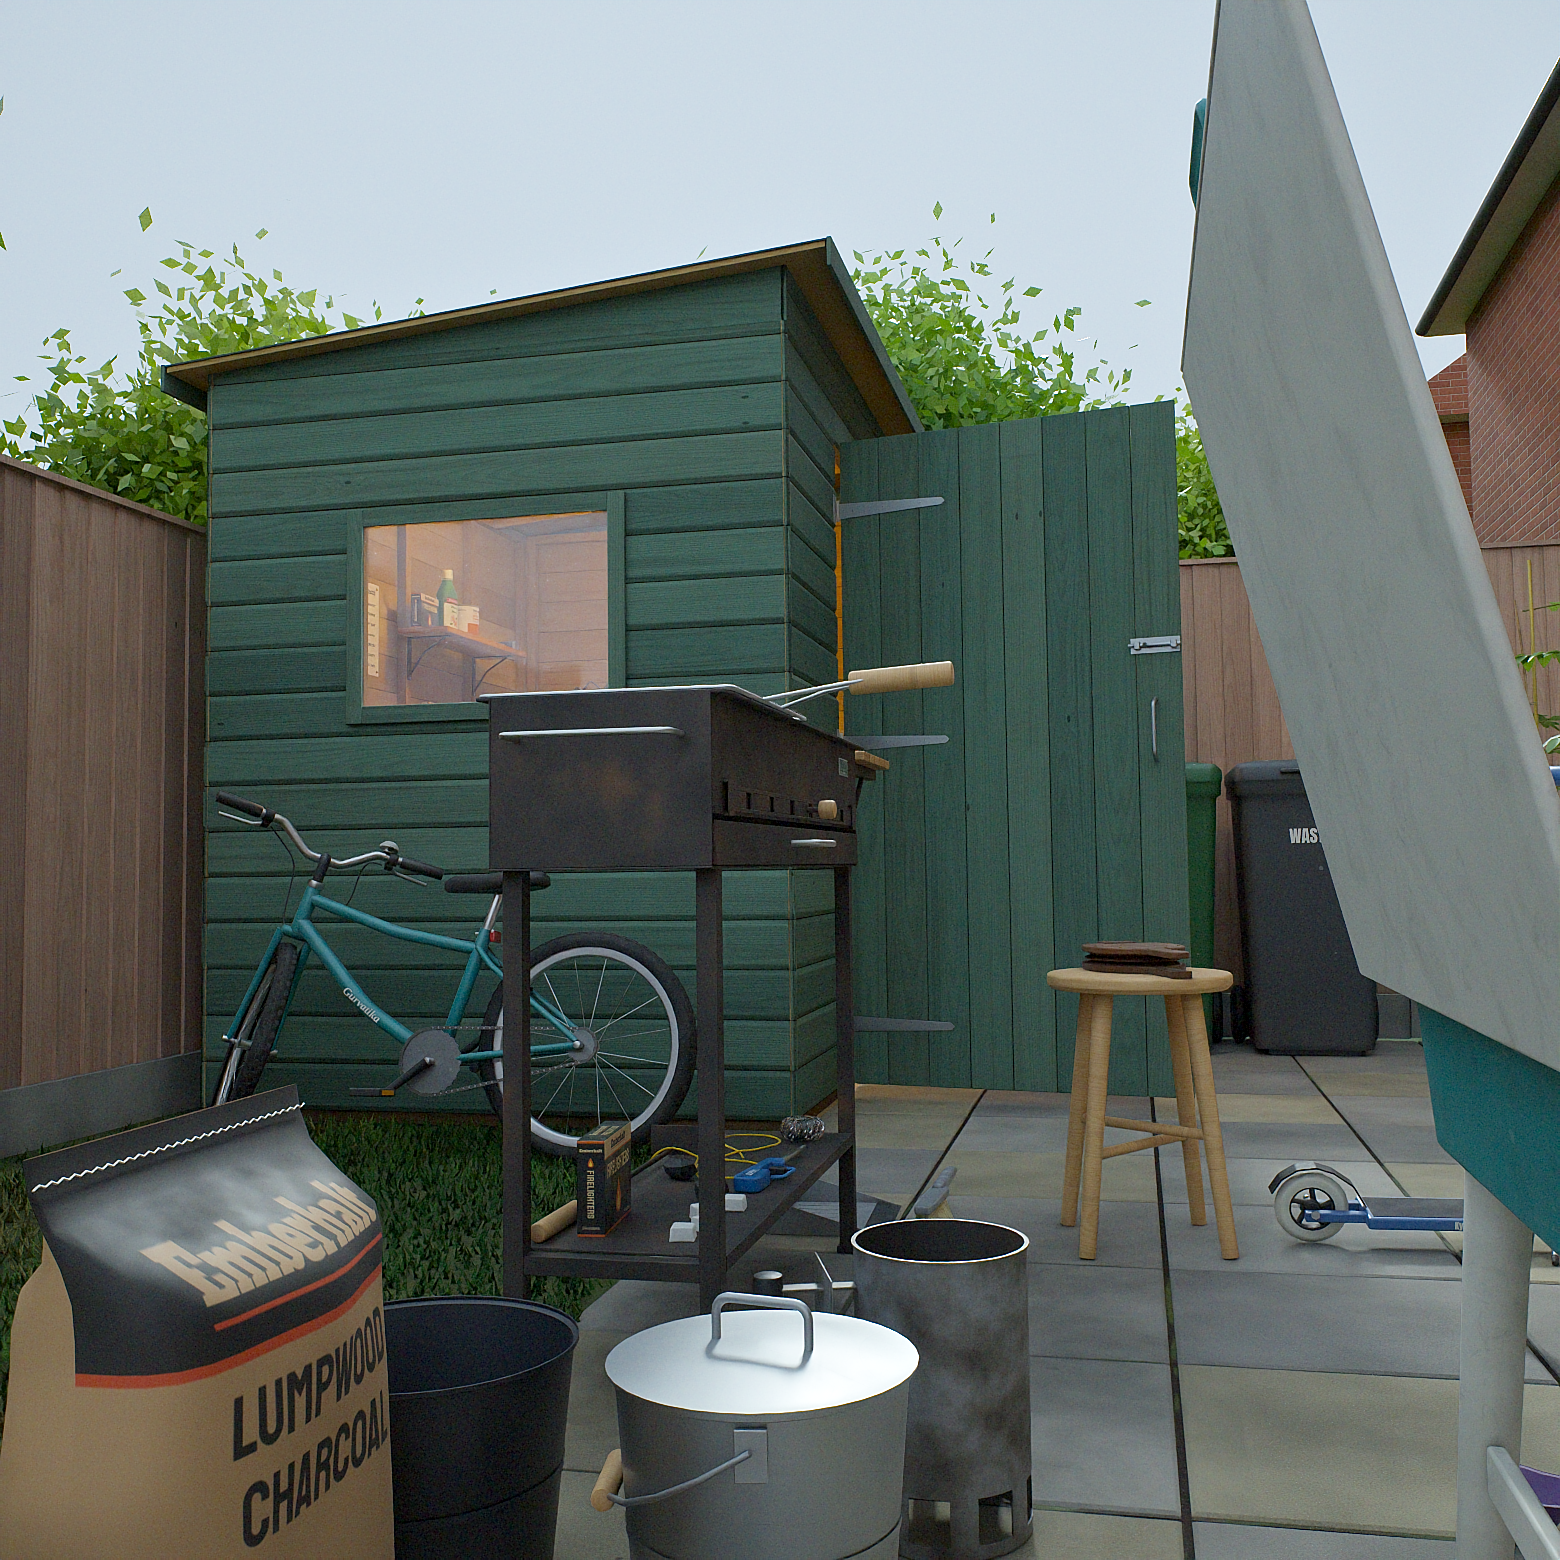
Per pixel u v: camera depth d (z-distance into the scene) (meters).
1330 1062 4.698
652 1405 1.084
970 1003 4.019
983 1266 1.389
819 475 4.016
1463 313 12.126
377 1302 1.054
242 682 3.938
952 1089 4.234
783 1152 2.311
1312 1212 2.452
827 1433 1.071
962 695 4.072
